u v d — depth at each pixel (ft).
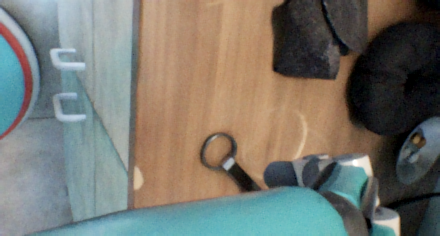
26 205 3.193
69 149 2.451
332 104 0.972
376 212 0.216
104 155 1.130
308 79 0.889
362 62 0.929
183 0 0.648
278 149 0.927
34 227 3.309
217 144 0.815
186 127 0.753
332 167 0.177
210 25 0.694
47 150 3.109
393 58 0.881
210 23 0.693
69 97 1.777
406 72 0.926
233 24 0.720
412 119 1.006
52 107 2.998
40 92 2.907
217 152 0.823
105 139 1.094
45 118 3.005
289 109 0.893
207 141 0.788
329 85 0.937
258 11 0.739
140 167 0.731
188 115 0.745
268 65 0.806
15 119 2.515
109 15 0.918
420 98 1.001
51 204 3.311
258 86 0.814
